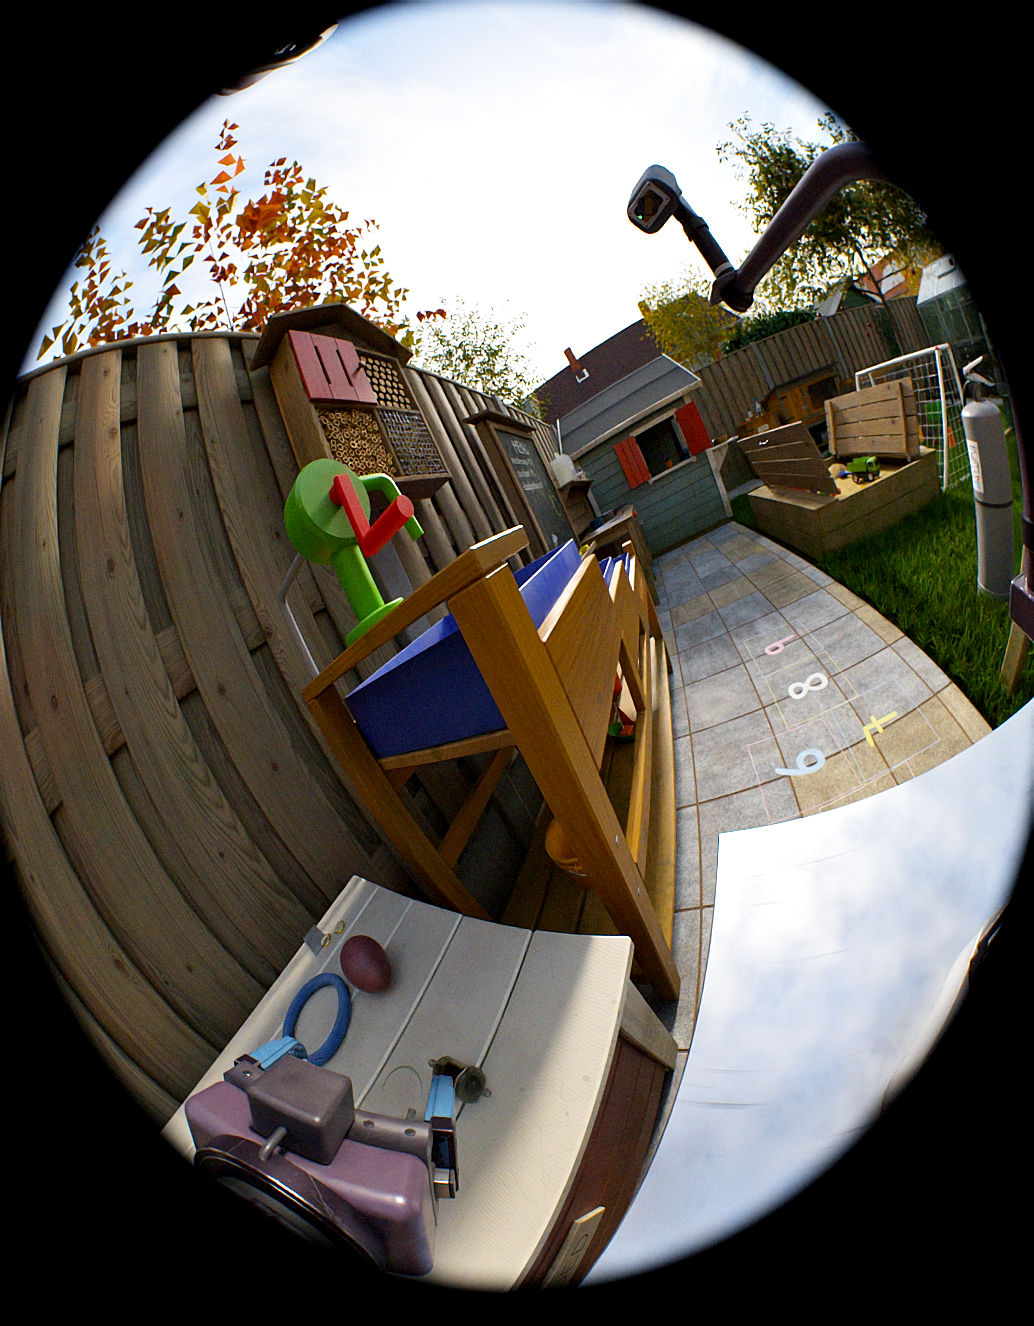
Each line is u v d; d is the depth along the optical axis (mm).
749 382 3413
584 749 289
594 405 3497
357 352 764
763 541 1936
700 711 1091
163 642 342
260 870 385
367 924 350
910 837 86
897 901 67
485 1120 102
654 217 169
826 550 1154
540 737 259
